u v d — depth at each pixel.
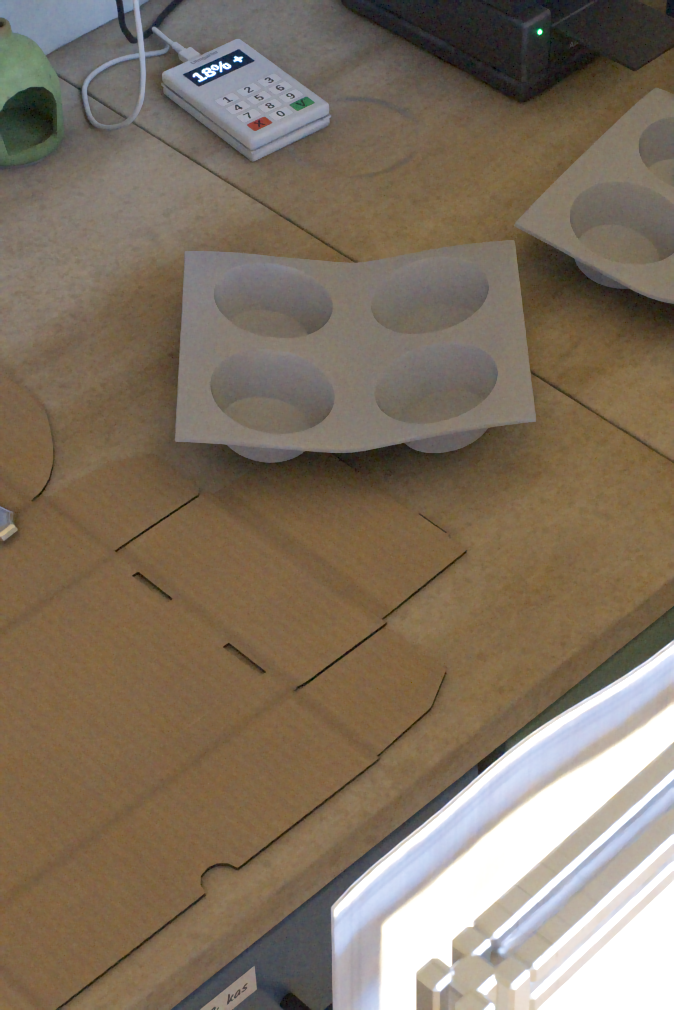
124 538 1.366
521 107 1.666
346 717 1.264
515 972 0.545
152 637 1.310
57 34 1.737
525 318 1.501
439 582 1.338
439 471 1.403
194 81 1.666
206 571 1.345
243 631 1.311
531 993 0.555
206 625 1.315
